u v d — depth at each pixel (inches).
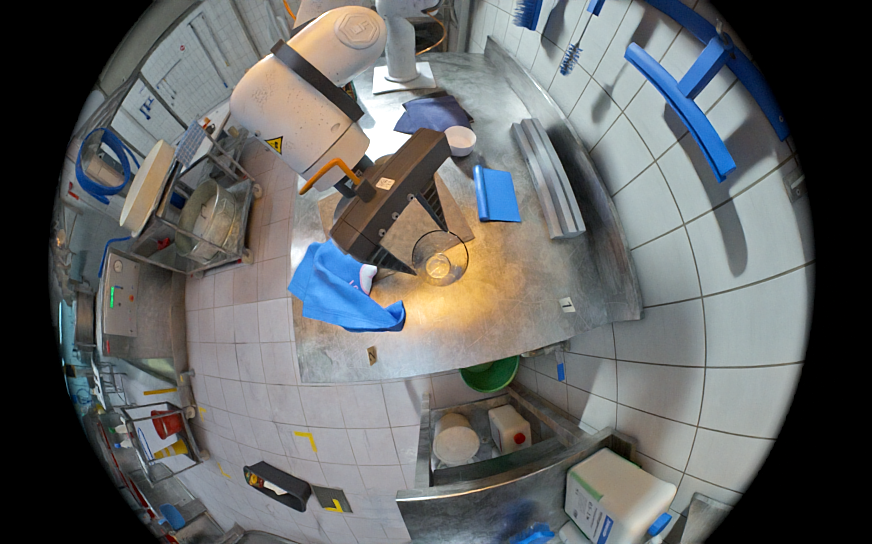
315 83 4.39
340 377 14.17
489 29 21.04
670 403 7.45
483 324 15.26
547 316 15.39
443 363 14.60
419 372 14.42
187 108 63.23
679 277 8.17
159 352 30.47
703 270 6.10
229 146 52.05
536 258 16.46
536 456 17.67
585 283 16.02
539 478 11.89
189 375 39.63
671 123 5.83
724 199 3.77
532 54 16.01
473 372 46.66
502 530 10.17
